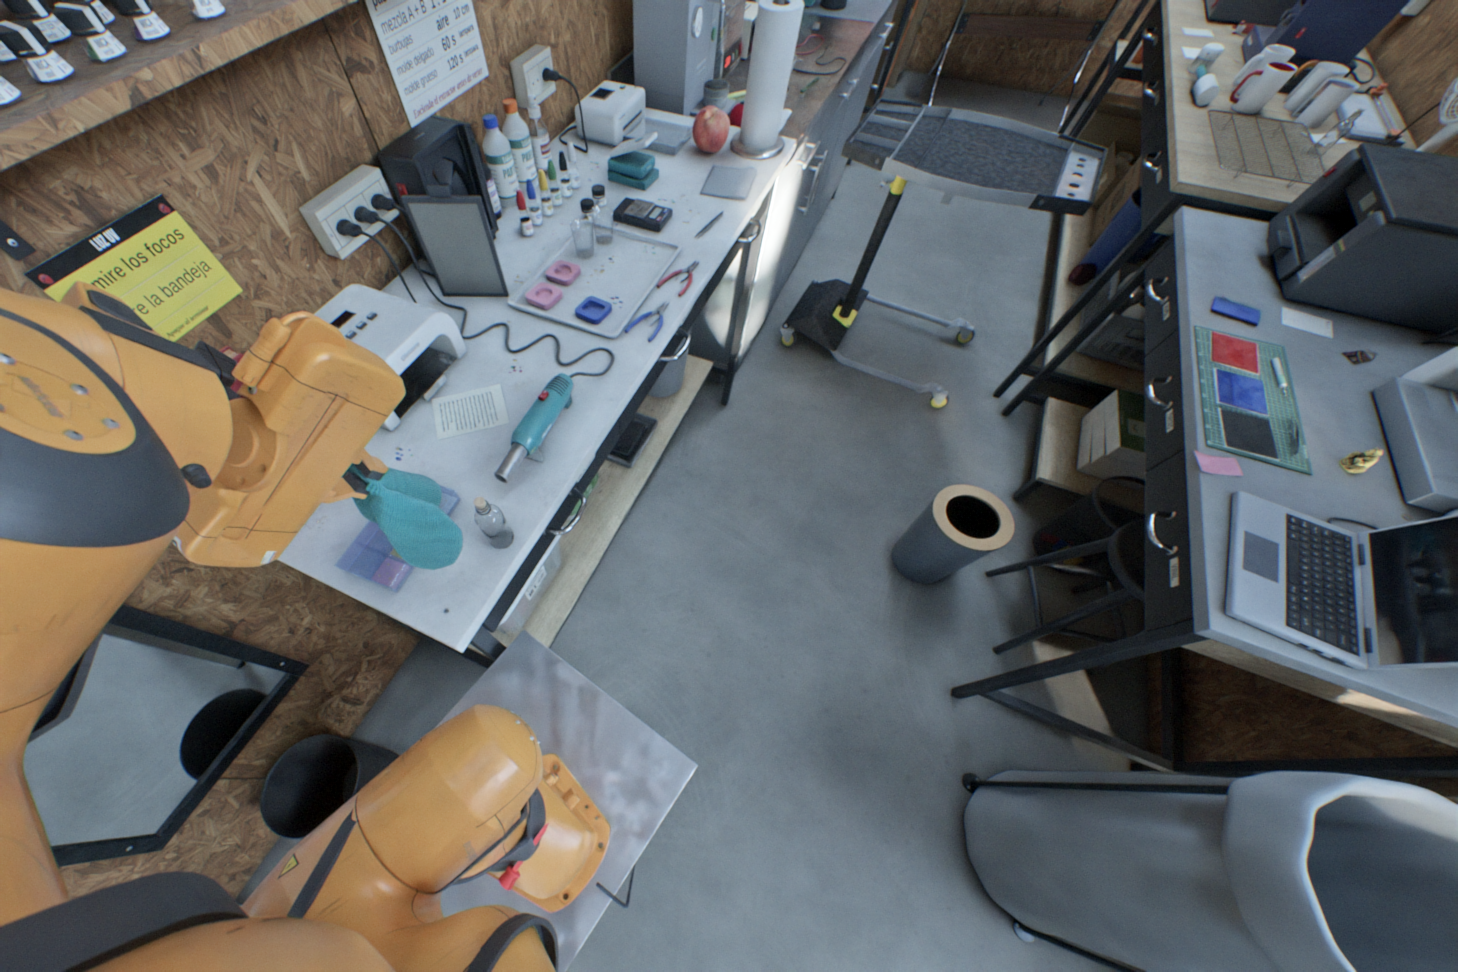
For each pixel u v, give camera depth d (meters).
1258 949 0.660
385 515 0.410
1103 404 1.657
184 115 0.587
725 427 1.931
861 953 1.163
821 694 1.445
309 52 0.676
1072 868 0.942
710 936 1.180
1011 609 1.566
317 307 0.825
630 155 1.062
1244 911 0.666
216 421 0.241
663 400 1.729
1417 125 1.365
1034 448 1.871
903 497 1.770
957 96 3.272
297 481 0.324
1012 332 2.178
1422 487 0.827
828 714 1.418
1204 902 0.725
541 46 1.016
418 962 0.253
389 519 0.414
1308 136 1.311
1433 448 0.851
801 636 1.529
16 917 0.139
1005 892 1.137
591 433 0.750
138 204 0.581
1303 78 1.455
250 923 0.115
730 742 1.385
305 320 0.263
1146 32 1.923
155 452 0.166
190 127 0.596
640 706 1.433
